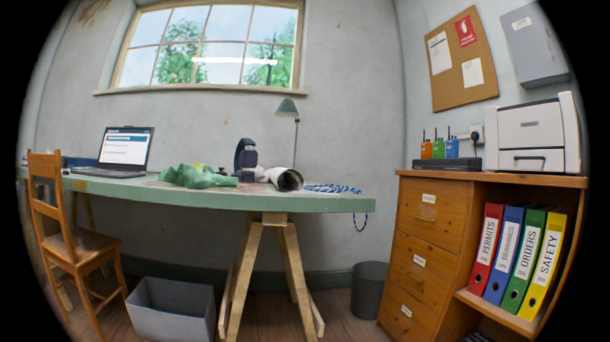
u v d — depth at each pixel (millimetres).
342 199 651
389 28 1569
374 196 1549
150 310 657
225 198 586
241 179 943
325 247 1484
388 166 1568
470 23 815
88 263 522
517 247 407
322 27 1452
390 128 1567
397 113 1579
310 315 712
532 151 345
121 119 1179
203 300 991
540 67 412
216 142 1332
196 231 1312
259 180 977
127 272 1173
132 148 856
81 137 1088
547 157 292
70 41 945
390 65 1567
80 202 1092
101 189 498
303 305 705
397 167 1584
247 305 1188
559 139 249
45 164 375
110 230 1164
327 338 924
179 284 961
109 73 1216
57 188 395
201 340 709
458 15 889
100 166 779
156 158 1249
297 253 697
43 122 925
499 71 719
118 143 838
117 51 1235
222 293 1280
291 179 881
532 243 347
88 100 1090
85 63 1047
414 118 1487
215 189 631
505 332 467
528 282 320
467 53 903
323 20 1453
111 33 1094
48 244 415
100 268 1066
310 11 1432
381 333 933
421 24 1284
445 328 588
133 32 1325
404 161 1596
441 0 1008
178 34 8567
